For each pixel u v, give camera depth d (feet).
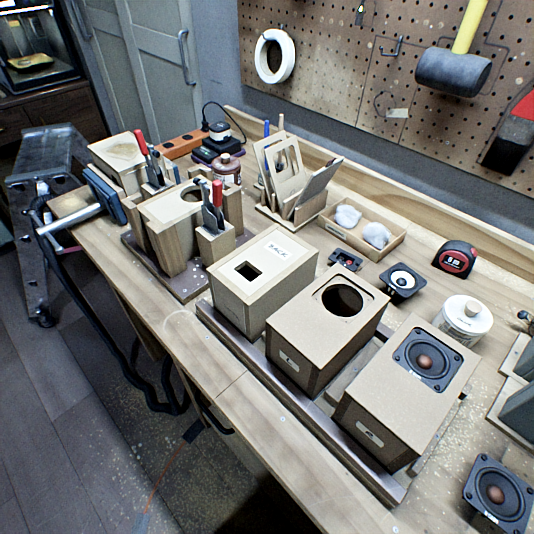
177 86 4.271
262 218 2.594
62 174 3.787
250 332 1.712
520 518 1.206
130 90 5.584
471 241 2.290
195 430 4.229
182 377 3.159
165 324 1.943
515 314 1.976
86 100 6.199
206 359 1.792
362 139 2.610
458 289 2.108
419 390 1.257
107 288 5.828
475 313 1.682
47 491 3.782
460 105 1.914
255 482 3.845
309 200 2.397
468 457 1.461
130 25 4.277
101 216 2.625
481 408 1.605
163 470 3.927
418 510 1.332
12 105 5.456
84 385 4.638
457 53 1.641
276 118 3.173
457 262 2.094
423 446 1.125
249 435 1.532
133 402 4.479
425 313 1.986
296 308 1.519
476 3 1.493
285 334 1.427
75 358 4.931
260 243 1.812
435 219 2.405
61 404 4.458
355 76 2.288
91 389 4.599
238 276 1.652
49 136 4.459
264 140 2.374
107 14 4.781
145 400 4.498
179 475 3.894
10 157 6.872
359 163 2.752
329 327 1.449
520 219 2.074
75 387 4.618
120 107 6.274
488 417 1.545
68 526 3.564
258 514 3.637
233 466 3.958
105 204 2.546
